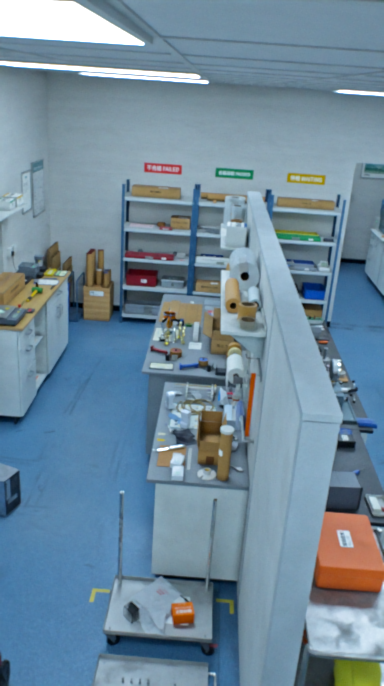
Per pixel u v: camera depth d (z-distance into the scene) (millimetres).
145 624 3483
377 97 7401
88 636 3539
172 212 8042
